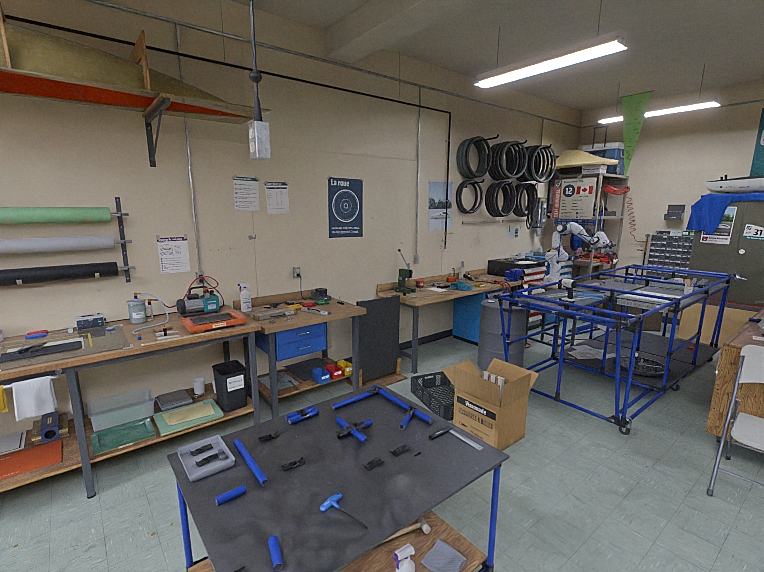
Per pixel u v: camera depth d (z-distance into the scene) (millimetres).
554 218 6138
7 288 2526
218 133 3150
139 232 2925
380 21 2962
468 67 4497
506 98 5295
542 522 2204
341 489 1425
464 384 2948
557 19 3344
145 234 2951
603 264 6596
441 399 3610
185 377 3301
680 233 5588
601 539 2092
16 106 2416
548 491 2444
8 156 2430
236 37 3087
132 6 2684
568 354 4297
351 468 1540
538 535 2117
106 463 2704
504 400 2738
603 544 2061
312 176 3719
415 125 4394
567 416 3320
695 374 4158
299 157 3608
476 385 2852
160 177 2951
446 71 4549
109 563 1947
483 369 4213
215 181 3195
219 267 3326
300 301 3740
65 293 2713
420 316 4951
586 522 2204
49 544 2056
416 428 1818
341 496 1374
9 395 2618
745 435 2257
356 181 4032
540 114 5840
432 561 1729
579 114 6526
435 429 1810
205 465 1551
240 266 3435
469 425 2971
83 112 2616
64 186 2617
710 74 4722
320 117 3671
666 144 5713
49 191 2575
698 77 4831
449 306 5269
